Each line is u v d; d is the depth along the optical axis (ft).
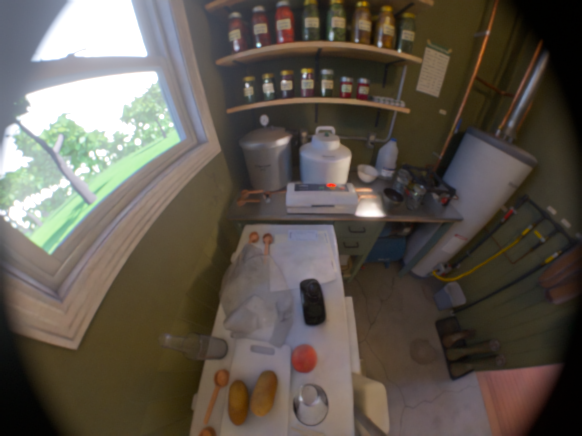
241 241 2.240
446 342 2.446
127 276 0.753
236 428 0.731
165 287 1.141
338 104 2.460
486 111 1.567
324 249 2.028
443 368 2.150
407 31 1.023
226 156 2.386
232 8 1.125
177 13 0.692
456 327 2.680
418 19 1.068
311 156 2.335
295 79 2.208
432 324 2.988
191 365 1.290
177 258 1.345
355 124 2.691
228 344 1.276
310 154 2.366
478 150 1.521
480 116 1.704
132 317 0.738
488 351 1.432
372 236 2.704
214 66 1.598
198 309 1.620
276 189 2.772
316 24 1.222
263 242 2.185
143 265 0.915
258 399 0.808
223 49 1.697
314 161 2.318
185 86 1.239
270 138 2.113
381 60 1.648
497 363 1.199
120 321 0.630
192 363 1.315
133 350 0.672
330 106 2.509
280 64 2.025
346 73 2.028
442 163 2.823
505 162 1.109
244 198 2.752
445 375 2.021
